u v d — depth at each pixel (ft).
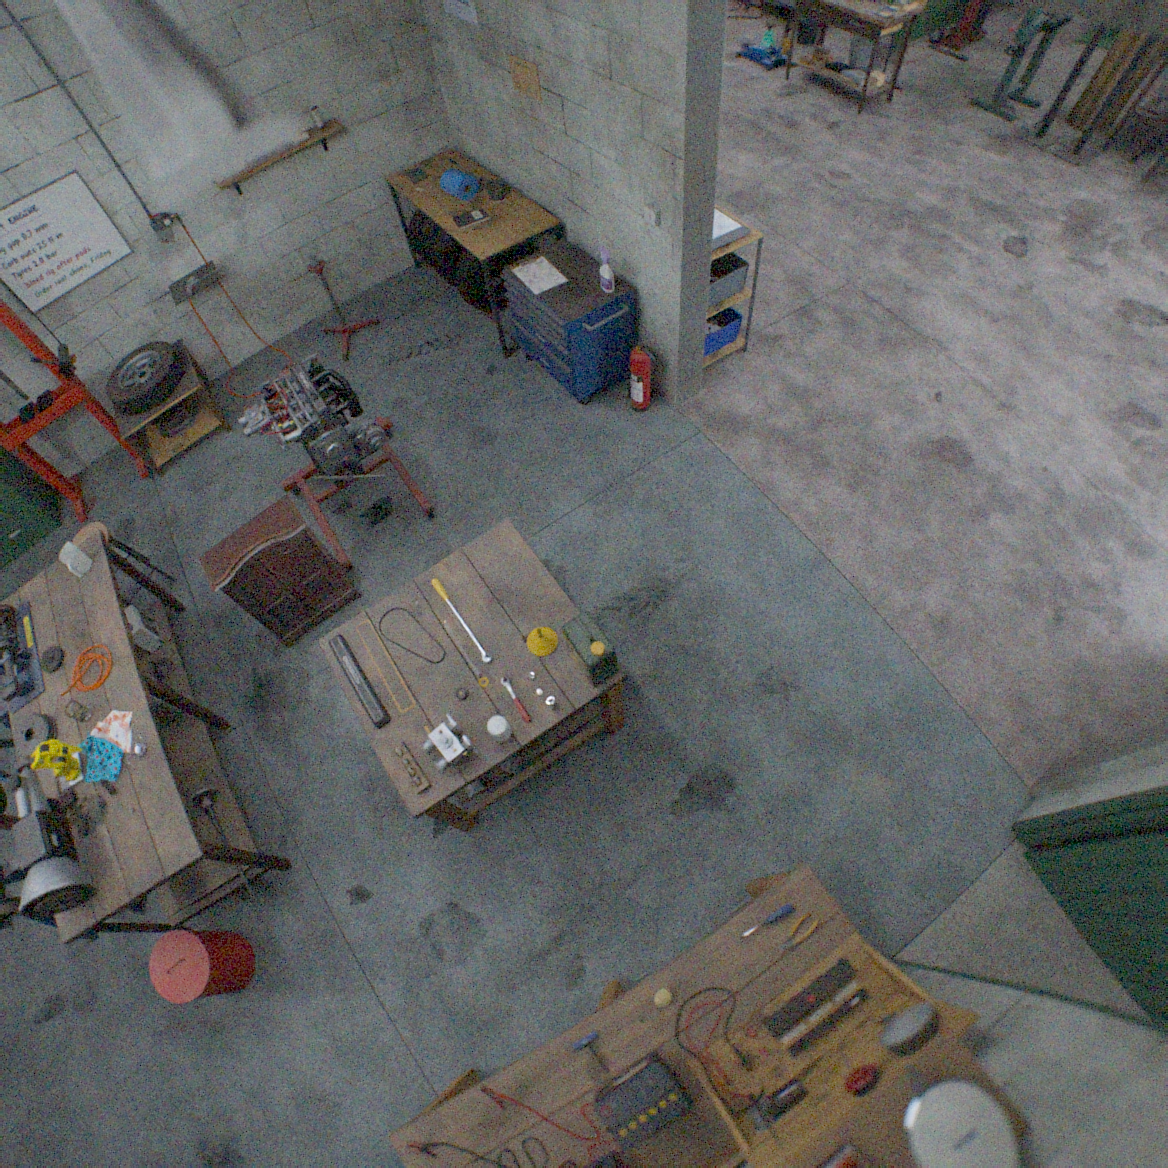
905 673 10.427
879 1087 3.723
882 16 15.792
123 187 10.863
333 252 14.895
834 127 18.078
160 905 9.996
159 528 13.610
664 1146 5.644
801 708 10.412
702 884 9.422
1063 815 7.720
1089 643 10.152
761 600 11.310
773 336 13.991
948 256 14.846
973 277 14.432
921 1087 3.449
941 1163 3.200
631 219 10.467
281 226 13.566
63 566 9.930
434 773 7.853
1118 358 12.888
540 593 8.747
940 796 9.475
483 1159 5.732
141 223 11.587
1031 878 8.675
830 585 11.279
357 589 12.299
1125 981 7.683
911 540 11.470
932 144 17.329
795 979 6.259
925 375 13.132
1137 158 15.967
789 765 10.041
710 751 10.298
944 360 13.279
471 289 14.095
